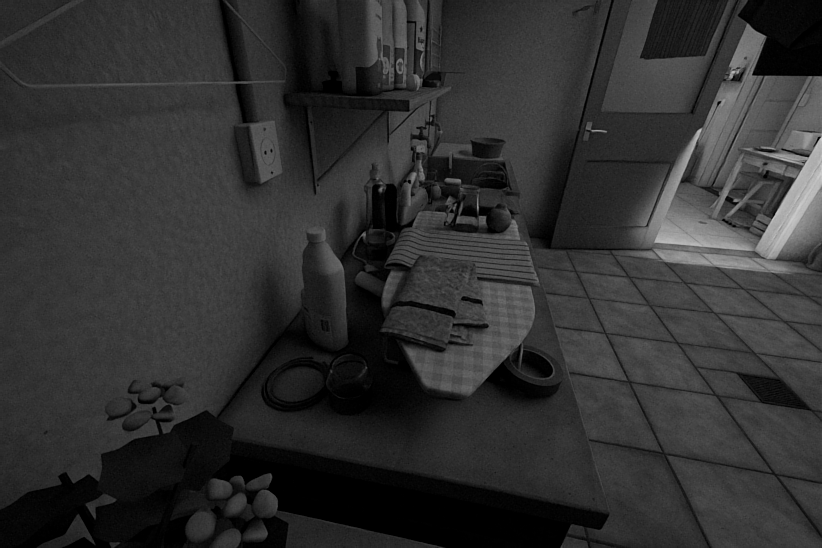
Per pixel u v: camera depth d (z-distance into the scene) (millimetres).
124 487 229
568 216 3078
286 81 677
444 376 519
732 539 1236
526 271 790
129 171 390
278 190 691
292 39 683
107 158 365
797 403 1769
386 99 640
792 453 1529
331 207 968
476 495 496
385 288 725
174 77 433
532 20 2667
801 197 2929
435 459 517
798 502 1354
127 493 226
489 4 2667
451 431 558
